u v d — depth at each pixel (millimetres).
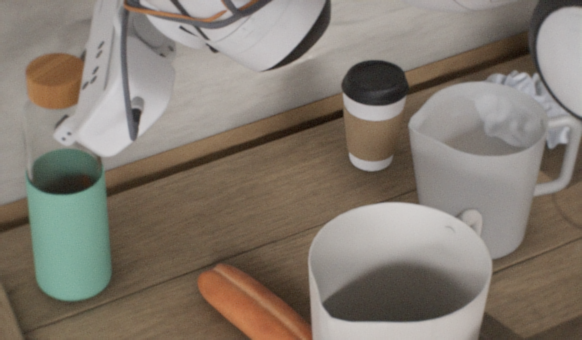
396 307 1465
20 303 1546
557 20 908
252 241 1620
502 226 1574
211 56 1687
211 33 1229
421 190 1586
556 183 1620
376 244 1424
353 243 1413
